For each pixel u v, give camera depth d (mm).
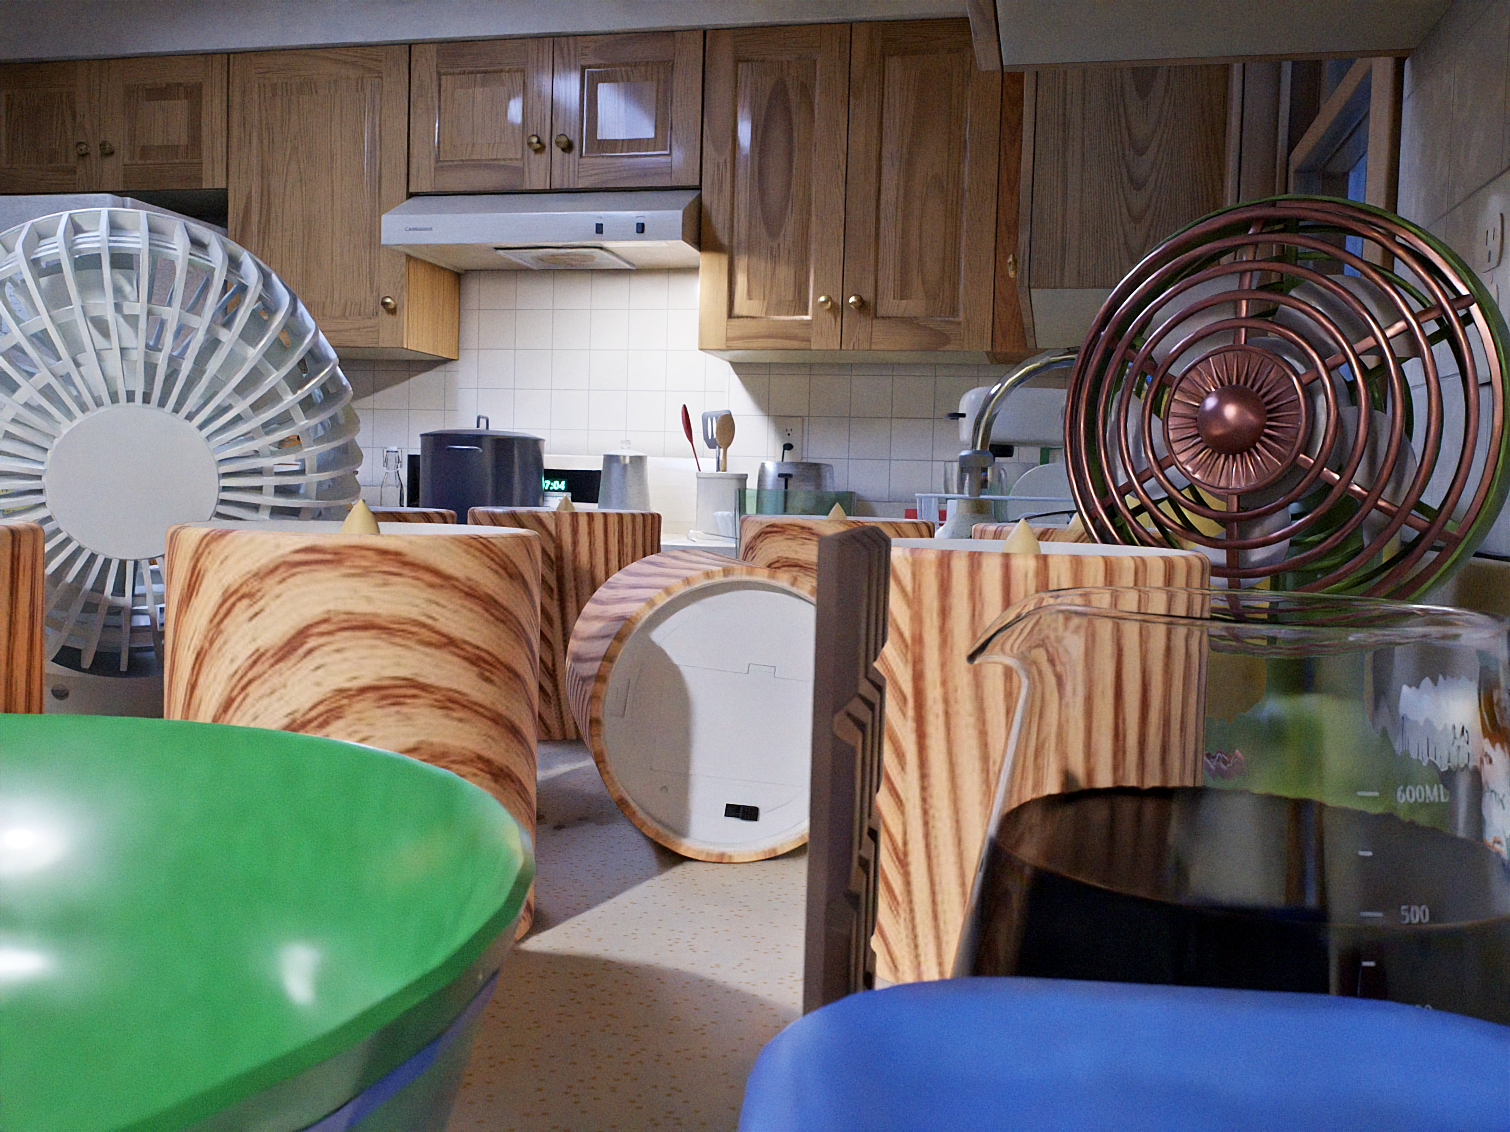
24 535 321
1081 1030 151
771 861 453
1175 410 431
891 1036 145
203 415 399
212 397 402
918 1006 152
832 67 3125
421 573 332
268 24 3413
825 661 168
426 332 3511
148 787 239
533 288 3641
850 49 3123
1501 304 735
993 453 2766
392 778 215
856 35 3110
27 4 3568
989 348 3072
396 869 206
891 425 3441
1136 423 465
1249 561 432
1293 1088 143
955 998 155
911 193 3098
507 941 142
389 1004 115
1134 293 445
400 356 3643
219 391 401
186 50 3472
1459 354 380
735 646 451
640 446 3593
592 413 3619
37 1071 220
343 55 3399
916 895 338
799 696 457
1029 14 918
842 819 170
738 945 369
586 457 3564
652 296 3568
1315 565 438
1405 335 402
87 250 402
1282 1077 146
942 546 406
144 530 401
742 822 455
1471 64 827
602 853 457
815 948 170
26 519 387
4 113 3635
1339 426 409
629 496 3300
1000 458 3383
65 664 436
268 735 235
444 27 3308
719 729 452
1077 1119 134
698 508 3192
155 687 442
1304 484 401
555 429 3644
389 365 3746
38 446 391
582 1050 298
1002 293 3062
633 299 3580
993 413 1590
